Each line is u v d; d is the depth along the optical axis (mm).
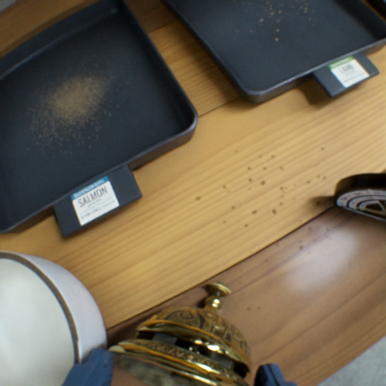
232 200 246
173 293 231
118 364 187
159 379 203
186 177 254
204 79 278
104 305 232
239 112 266
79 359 154
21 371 202
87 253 245
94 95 281
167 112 267
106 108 275
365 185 181
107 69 288
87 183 231
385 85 263
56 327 218
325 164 247
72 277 203
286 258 230
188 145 261
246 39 283
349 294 217
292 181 246
